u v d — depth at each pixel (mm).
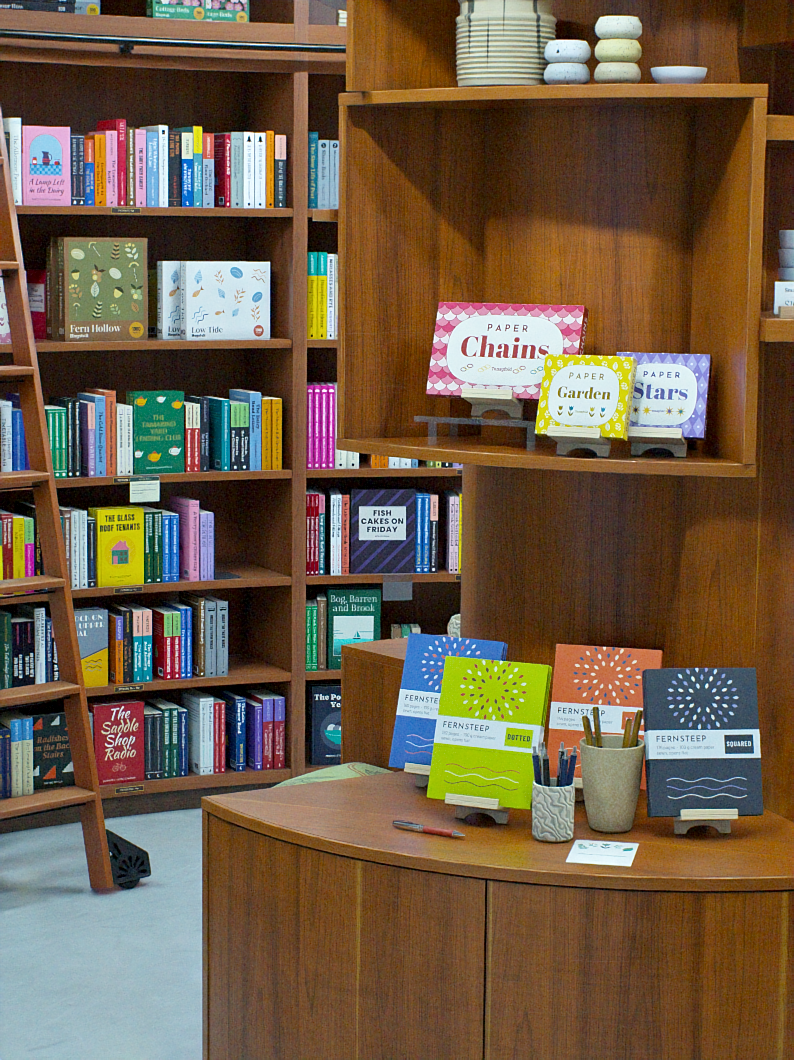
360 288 3864
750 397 3521
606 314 3769
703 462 3556
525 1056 3383
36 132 6193
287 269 6575
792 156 3808
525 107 3806
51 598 5863
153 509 6549
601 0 3707
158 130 6366
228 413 6554
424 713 3817
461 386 3758
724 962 3329
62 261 6304
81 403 6414
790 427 3884
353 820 3608
